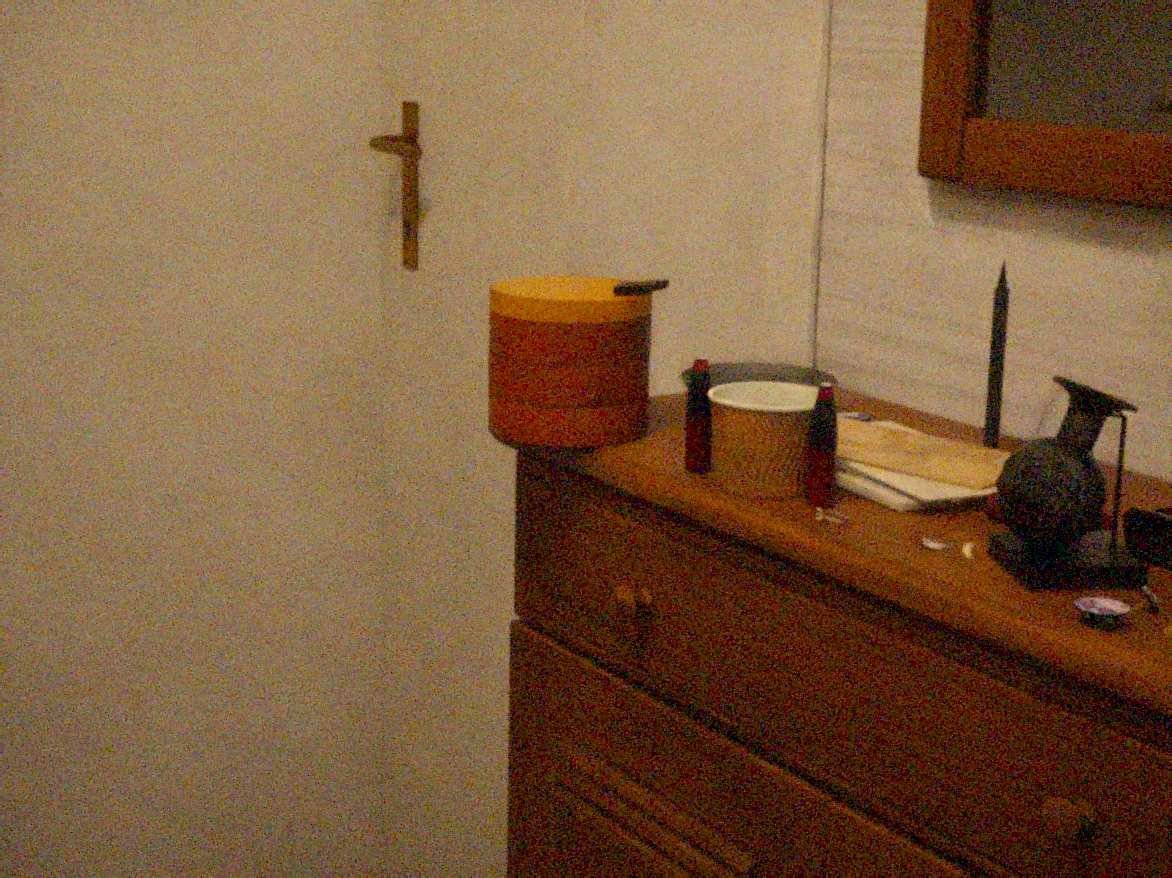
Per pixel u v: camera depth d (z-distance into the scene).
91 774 2.453
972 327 1.601
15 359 2.287
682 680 1.416
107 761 2.461
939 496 1.305
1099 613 1.071
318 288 2.481
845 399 1.680
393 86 2.408
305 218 2.451
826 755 1.276
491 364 1.508
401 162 2.411
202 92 2.342
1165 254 1.417
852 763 1.253
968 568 1.187
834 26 1.711
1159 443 1.441
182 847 2.545
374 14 2.443
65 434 2.340
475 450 2.323
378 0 2.442
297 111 2.414
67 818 2.447
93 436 2.360
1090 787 1.072
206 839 2.562
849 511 1.313
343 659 2.618
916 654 1.187
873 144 1.683
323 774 2.639
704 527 1.363
